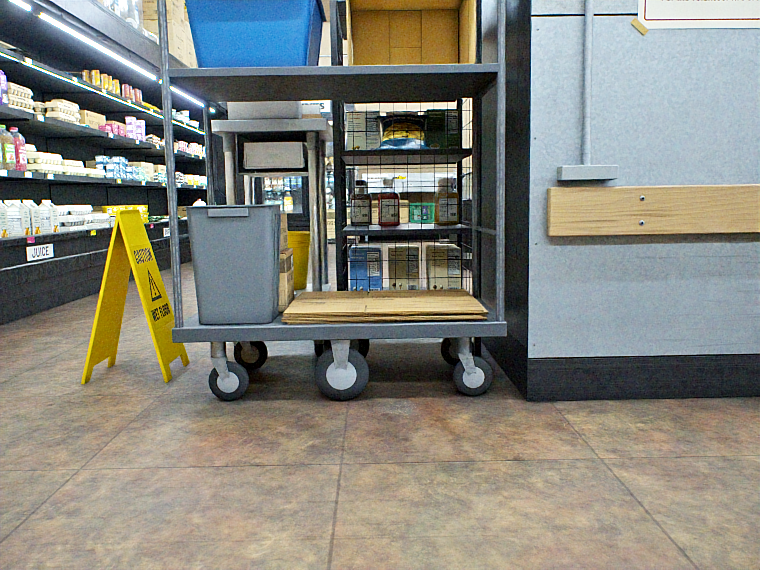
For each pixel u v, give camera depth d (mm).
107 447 1710
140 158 7801
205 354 2738
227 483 1479
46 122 4506
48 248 3931
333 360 2045
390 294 2378
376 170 10092
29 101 4587
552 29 1900
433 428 1810
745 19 1900
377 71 1923
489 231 2135
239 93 2226
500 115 1940
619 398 2034
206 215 1979
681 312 2004
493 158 2513
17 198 5081
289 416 1932
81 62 5931
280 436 1769
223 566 1142
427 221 9688
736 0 1893
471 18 1981
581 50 1907
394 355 2664
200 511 1347
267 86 2100
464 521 1286
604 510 1321
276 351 2770
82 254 4336
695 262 1986
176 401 2096
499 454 1619
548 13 1894
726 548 1172
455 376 2084
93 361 2350
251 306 2027
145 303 2300
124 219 2311
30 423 1908
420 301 2202
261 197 9314
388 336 2008
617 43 1906
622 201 1917
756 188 1917
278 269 2137
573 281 1988
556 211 1919
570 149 1941
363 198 2930
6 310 3533
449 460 1587
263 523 1292
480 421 1860
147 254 2442
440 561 1146
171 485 1473
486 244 2703
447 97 2393
